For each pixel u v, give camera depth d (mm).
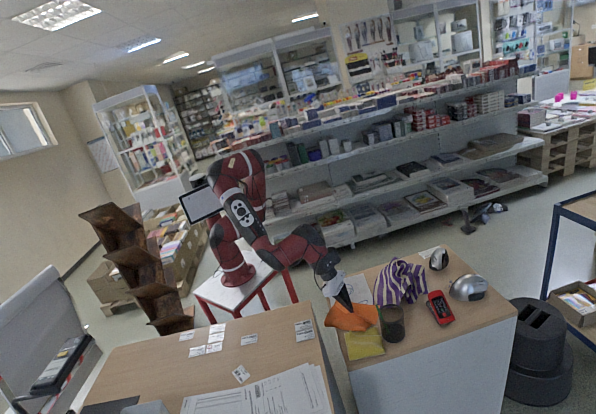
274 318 999
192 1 3132
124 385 871
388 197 3099
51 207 4160
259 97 4265
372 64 4035
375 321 980
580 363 1266
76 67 3981
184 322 2440
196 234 3619
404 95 2621
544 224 2273
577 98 3408
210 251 3608
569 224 2174
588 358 1273
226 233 1358
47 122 4474
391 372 884
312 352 824
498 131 2921
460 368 921
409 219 2724
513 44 4011
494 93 2488
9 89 3723
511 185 2694
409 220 2721
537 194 2700
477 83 2438
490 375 962
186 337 1015
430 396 967
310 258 961
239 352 894
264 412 686
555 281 1742
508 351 916
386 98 2431
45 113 4468
